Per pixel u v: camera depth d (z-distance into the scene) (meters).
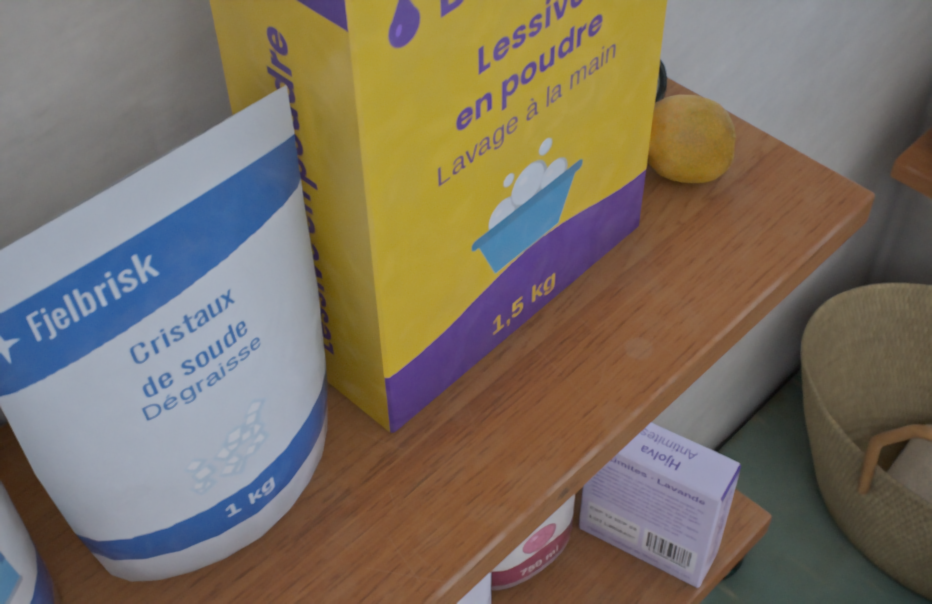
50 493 0.497
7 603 0.483
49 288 0.433
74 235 0.430
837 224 0.689
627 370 0.626
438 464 0.593
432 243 0.536
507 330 0.636
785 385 1.615
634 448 0.860
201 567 0.558
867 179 1.430
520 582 0.919
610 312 0.651
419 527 0.571
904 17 1.233
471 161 0.525
